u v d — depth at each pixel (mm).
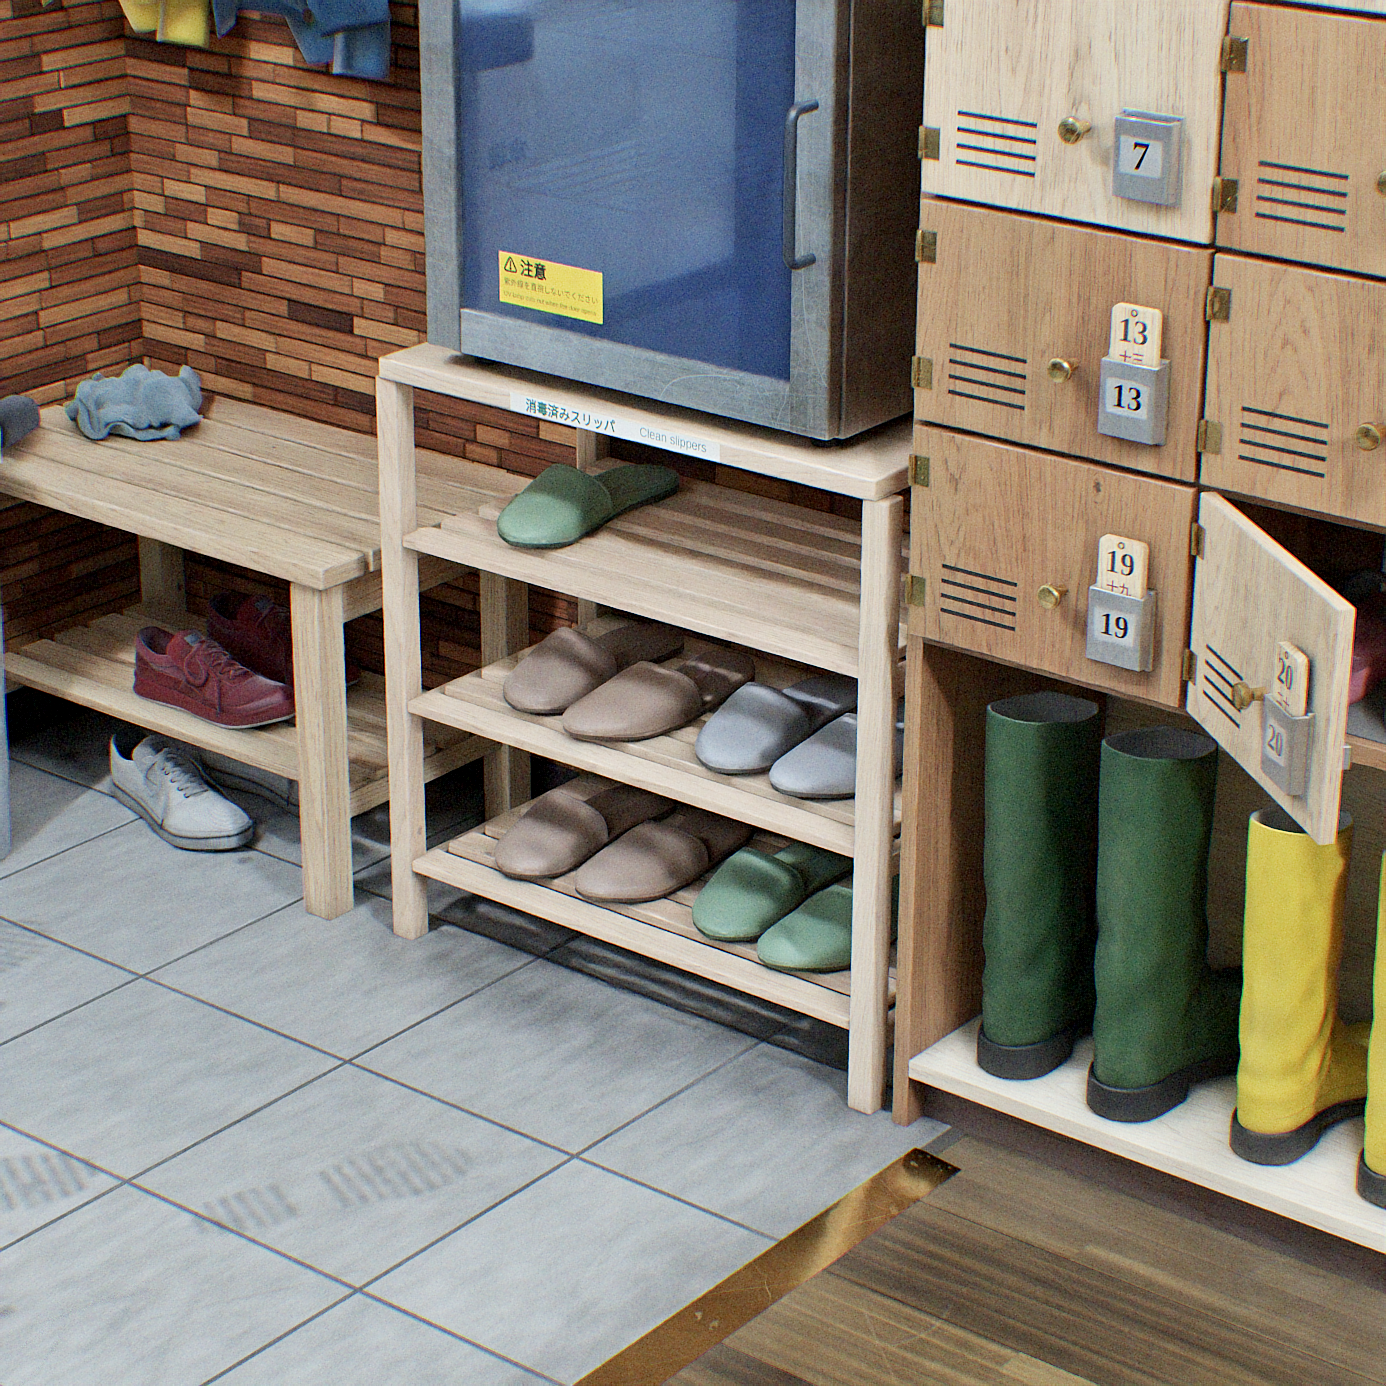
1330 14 2596
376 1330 2916
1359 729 2818
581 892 3481
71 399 4064
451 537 3436
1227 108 2674
